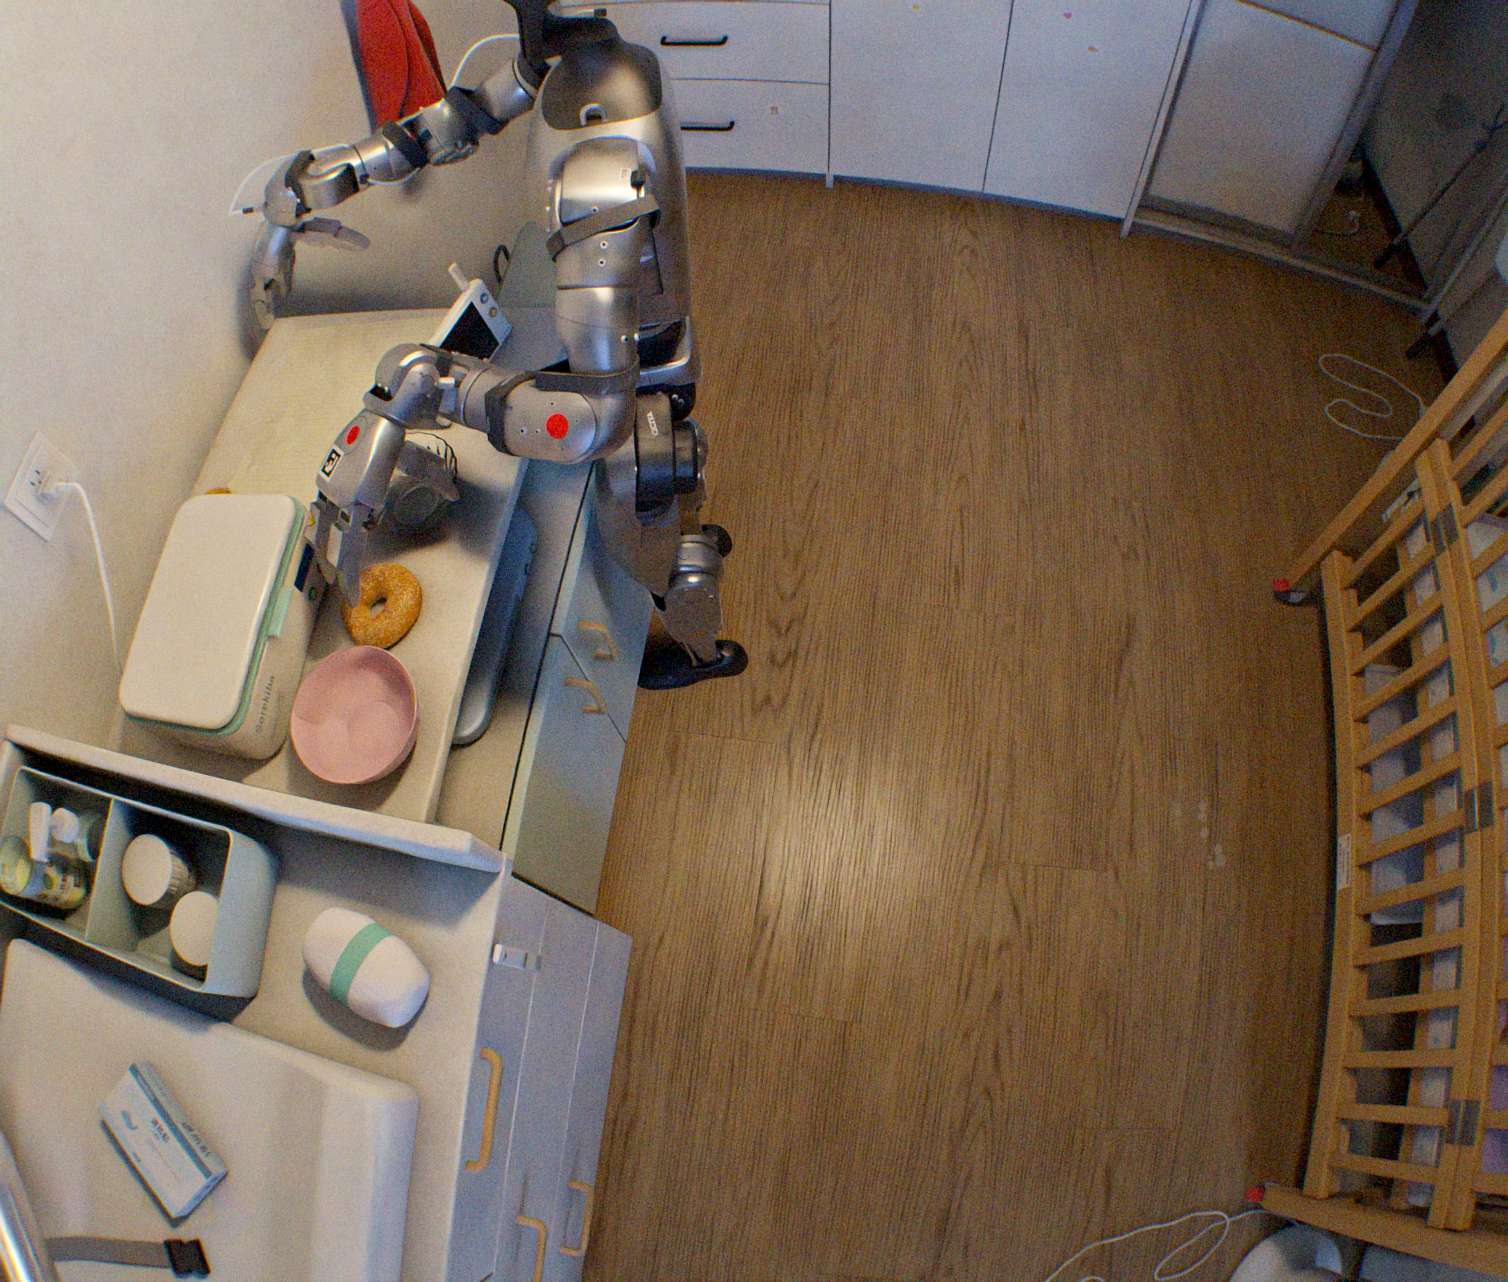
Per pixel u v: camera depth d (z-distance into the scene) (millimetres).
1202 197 1914
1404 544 1254
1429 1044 967
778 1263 1330
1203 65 1528
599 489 1078
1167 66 1523
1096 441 1841
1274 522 1767
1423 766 1148
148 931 681
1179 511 1779
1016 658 1682
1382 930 1462
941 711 1653
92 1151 583
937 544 1766
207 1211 571
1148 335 1945
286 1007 663
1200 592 1715
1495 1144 849
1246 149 1719
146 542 894
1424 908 1077
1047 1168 1366
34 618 719
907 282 2007
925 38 1616
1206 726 1622
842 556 1764
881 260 2035
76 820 629
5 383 610
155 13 607
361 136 1122
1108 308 1975
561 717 1193
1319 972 1447
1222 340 1943
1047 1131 1390
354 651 802
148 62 637
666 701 1678
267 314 935
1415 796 1418
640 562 1235
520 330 987
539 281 1612
